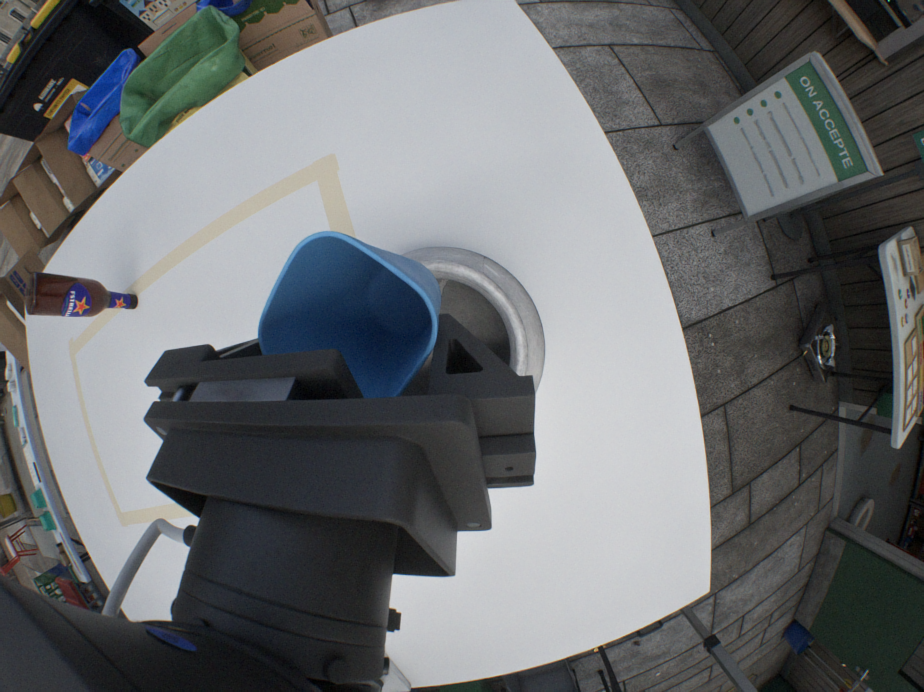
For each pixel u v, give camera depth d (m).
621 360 0.411
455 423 0.065
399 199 0.409
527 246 0.408
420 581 0.428
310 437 0.071
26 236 0.890
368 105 0.404
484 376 0.106
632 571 0.422
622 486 0.417
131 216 0.417
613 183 0.402
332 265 0.148
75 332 0.430
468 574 0.426
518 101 0.400
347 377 0.090
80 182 0.912
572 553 0.422
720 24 0.977
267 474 0.064
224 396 0.083
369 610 0.062
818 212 1.074
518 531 0.422
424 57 0.399
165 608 0.451
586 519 0.420
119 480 0.438
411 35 0.397
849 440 1.227
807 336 1.160
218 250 0.416
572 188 0.404
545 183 0.404
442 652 0.434
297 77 0.403
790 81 0.526
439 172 0.407
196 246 0.416
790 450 1.247
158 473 0.066
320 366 0.082
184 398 0.092
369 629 0.059
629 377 0.411
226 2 0.583
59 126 0.631
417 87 0.402
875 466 1.225
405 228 0.410
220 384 0.087
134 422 0.431
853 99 0.498
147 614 0.457
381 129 0.405
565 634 0.428
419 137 0.405
